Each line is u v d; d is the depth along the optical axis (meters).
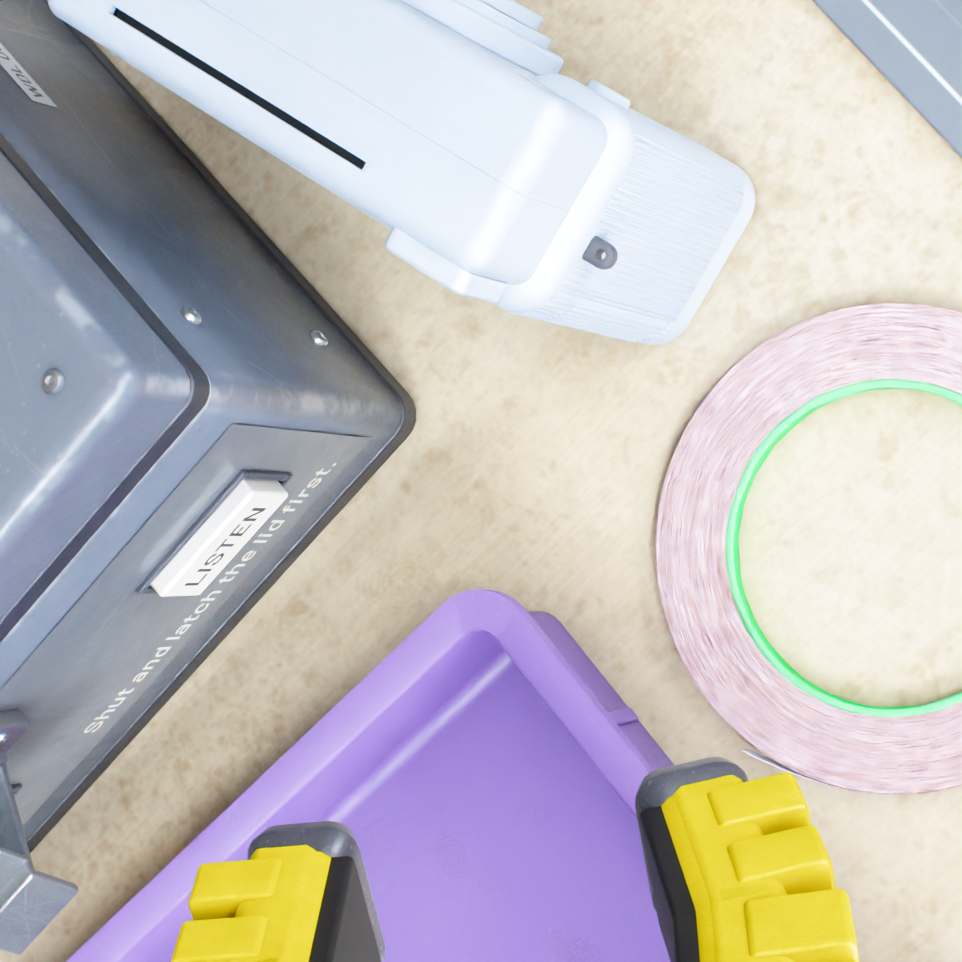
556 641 0.546
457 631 0.530
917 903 0.523
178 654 0.585
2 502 0.467
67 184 0.514
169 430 0.480
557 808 0.557
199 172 0.597
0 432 0.468
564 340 0.564
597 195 0.464
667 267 0.515
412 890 0.573
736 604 0.538
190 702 0.606
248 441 0.512
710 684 0.541
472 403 0.574
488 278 0.455
